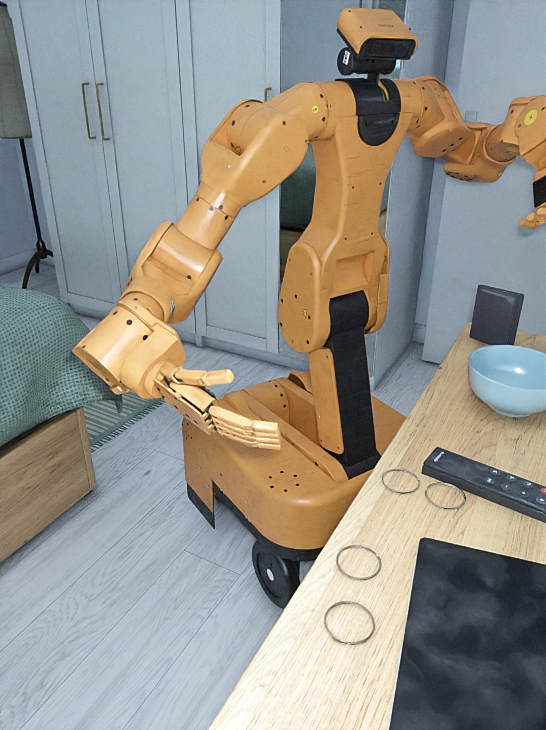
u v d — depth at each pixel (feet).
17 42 8.766
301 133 3.418
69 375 5.375
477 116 7.378
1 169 12.206
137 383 2.473
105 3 7.829
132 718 4.236
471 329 3.826
